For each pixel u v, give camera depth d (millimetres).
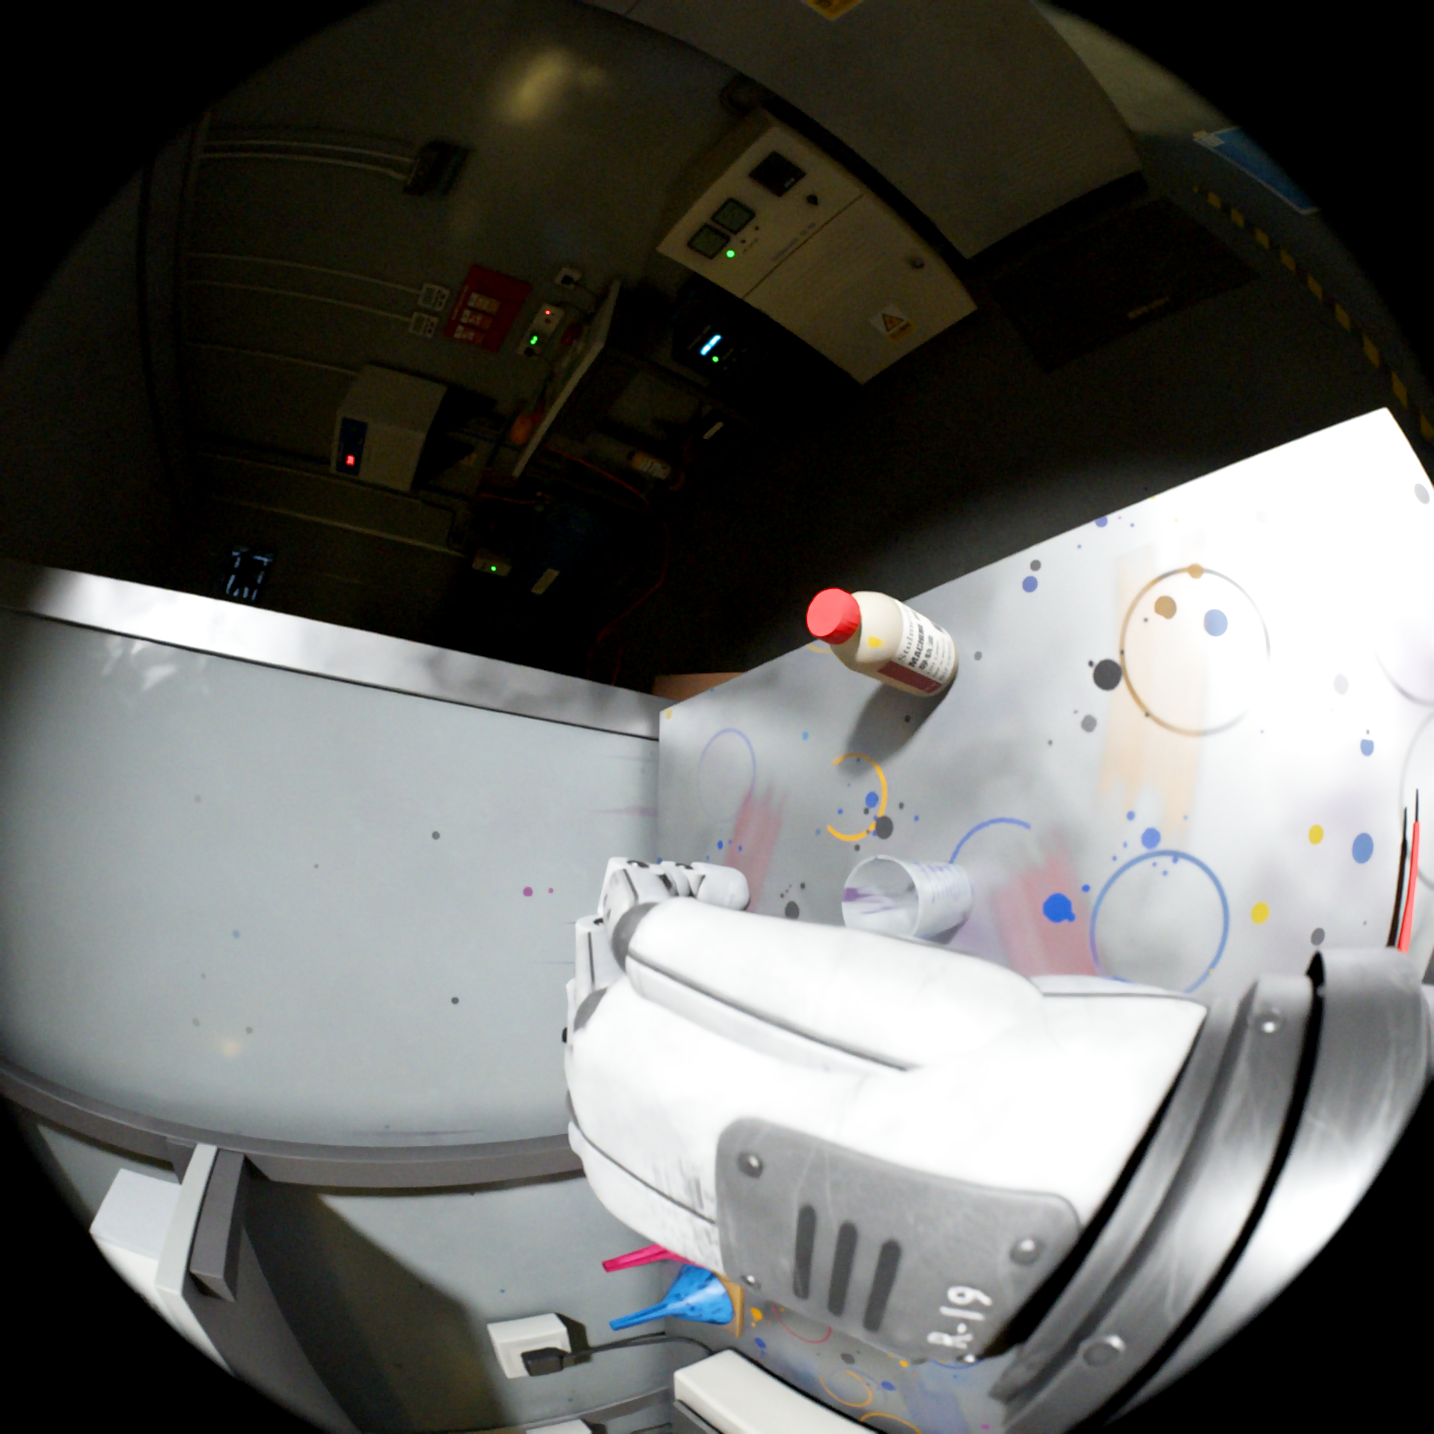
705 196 898
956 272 1293
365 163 814
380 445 1886
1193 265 595
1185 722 193
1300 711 139
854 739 372
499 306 1626
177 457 1688
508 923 463
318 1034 327
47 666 210
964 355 1277
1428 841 65
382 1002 372
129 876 250
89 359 578
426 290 1459
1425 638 72
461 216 1181
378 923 391
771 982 56
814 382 1561
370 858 401
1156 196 596
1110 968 201
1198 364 679
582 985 81
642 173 1126
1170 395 762
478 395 2096
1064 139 575
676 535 2547
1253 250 408
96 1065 164
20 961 133
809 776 401
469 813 467
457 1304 282
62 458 688
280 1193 239
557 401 1663
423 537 3174
